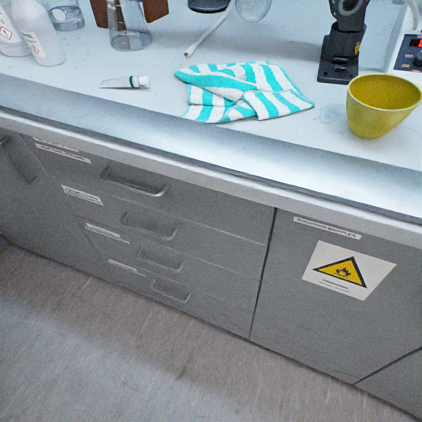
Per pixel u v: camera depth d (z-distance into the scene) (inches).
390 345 28.13
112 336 48.41
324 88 23.99
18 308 51.79
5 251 58.65
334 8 22.46
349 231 19.25
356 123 19.21
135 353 46.78
